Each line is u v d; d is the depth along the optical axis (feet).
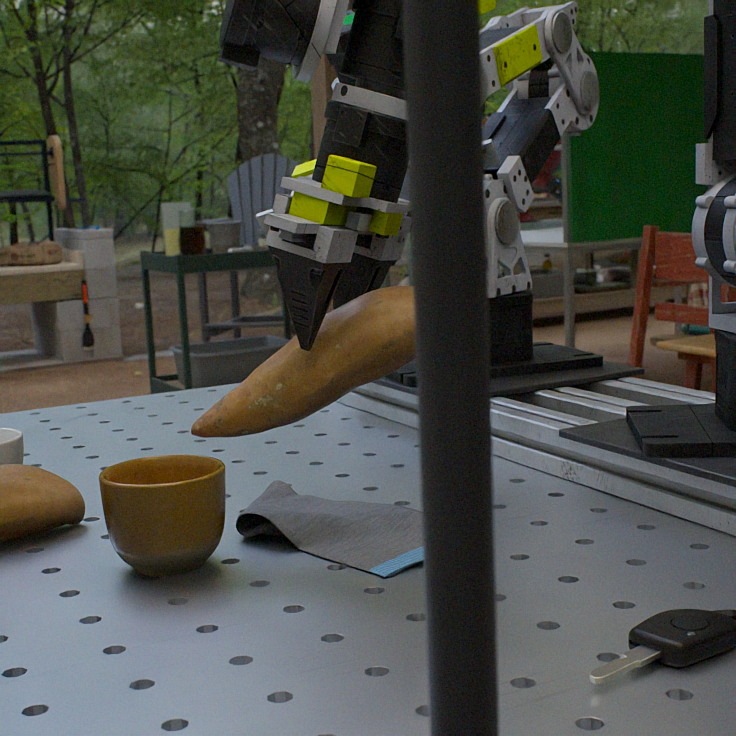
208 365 16.512
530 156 3.730
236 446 3.485
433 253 0.879
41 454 3.490
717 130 2.598
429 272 0.884
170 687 1.818
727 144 2.562
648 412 2.833
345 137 2.258
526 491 2.853
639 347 12.019
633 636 1.853
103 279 24.406
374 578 2.279
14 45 47.816
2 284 23.472
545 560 2.339
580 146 16.079
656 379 19.962
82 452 3.493
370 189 2.246
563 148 16.116
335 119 2.295
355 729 1.653
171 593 2.243
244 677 1.844
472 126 0.867
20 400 20.595
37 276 23.805
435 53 0.852
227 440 3.572
